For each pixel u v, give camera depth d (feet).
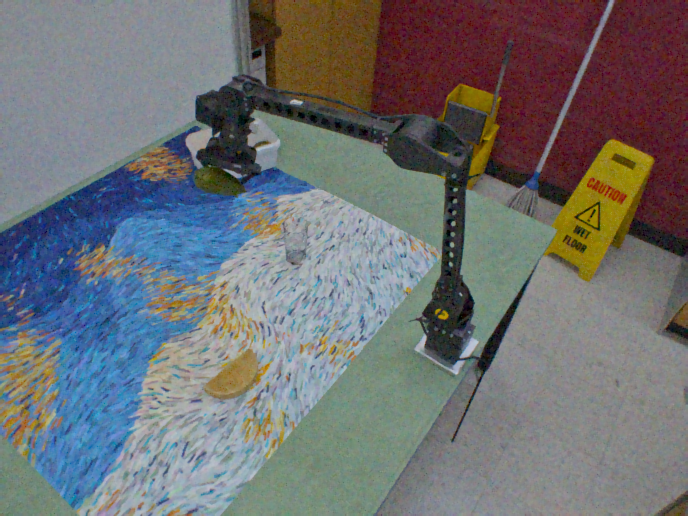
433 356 4.119
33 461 3.425
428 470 6.056
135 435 3.590
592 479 6.089
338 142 6.241
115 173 5.584
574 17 7.775
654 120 7.932
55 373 3.884
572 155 8.995
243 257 4.827
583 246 8.194
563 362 7.216
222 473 3.444
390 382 3.999
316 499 3.366
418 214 5.401
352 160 6.001
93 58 4.961
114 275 4.585
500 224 5.365
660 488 6.058
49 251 4.740
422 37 9.378
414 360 4.151
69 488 3.321
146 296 4.443
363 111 3.300
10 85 4.452
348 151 6.122
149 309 4.349
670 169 8.194
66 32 4.639
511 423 6.530
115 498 3.296
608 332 7.630
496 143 9.716
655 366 7.256
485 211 5.497
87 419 3.649
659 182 8.403
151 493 3.330
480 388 6.855
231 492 3.363
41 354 3.990
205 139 5.704
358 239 5.084
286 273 4.719
